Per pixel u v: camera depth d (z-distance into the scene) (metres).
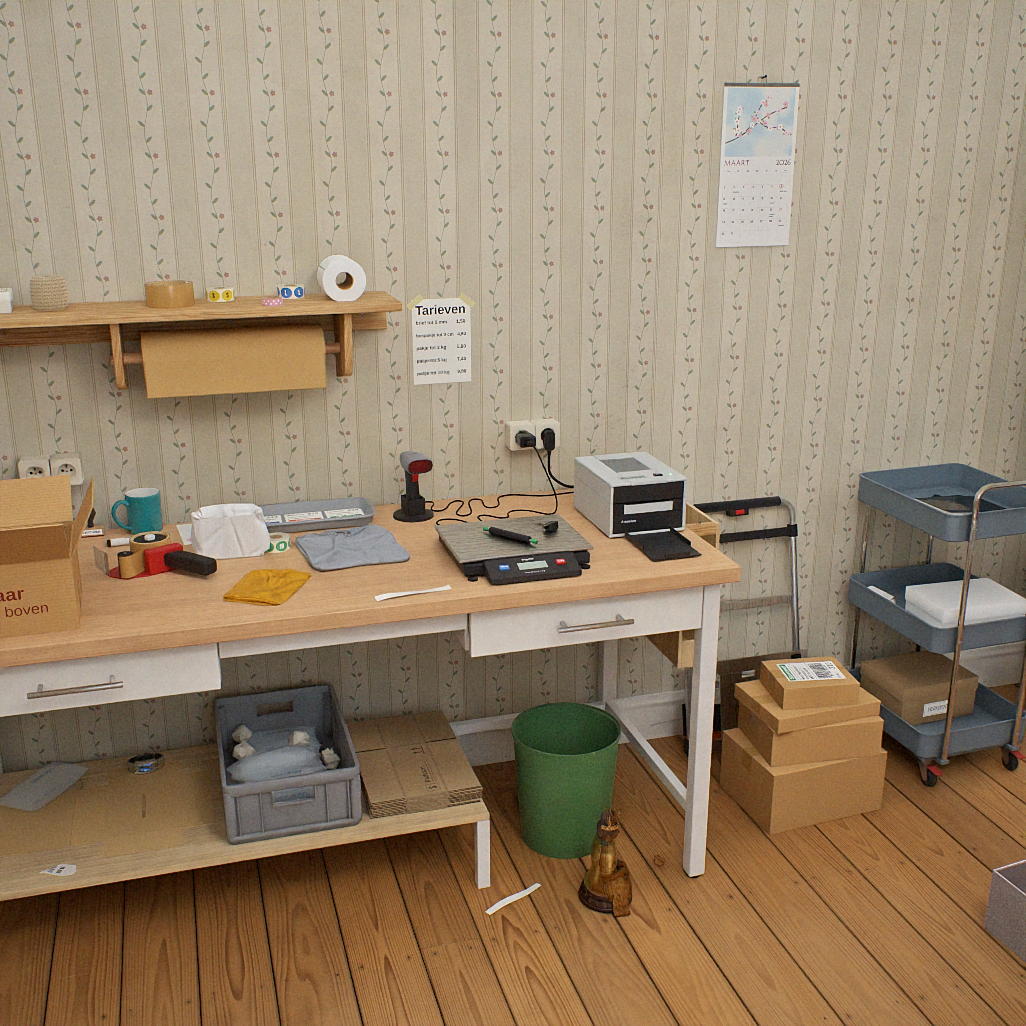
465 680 3.180
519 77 2.739
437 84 2.691
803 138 2.986
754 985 2.408
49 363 2.634
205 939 2.553
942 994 2.380
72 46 2.459
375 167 2.707
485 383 2.941
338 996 2.381
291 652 3.011
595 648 3.267
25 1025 2.307
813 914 2.627
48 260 2.570
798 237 3.065
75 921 2.613
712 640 2.564
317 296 2.698
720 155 2.935
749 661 3.265
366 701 3.114
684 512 2.694
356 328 2.787
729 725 3.269
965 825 2.964
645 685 3.352
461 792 2.689
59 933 2.574
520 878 2.764
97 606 2.292
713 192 2.961
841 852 2.855
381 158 2.705
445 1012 2.337
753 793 2.979
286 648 2.301
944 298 3.247
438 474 2.979
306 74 2.605
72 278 2.594
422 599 2.320
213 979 2.431
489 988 2.402
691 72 2.852
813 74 2.942
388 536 2.634
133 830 2.601
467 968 2.460
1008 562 3.595
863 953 2.501
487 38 2.692
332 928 2.587
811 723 2.897
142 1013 2.337
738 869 2.790
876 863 2.811
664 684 3.369
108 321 2.435
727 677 3.251
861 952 2.504
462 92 2.712
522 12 2.697
